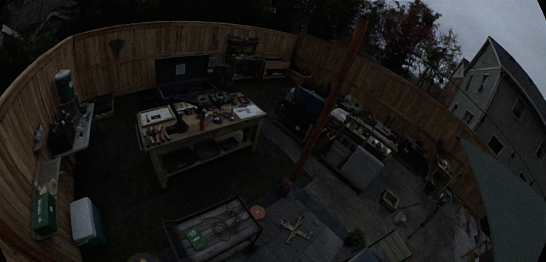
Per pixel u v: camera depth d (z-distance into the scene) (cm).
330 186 292.9
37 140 65.2
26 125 48.4
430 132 405.9
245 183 257.7
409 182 352.3
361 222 239.9
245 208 149.8
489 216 15.7
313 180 296.2
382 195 291.3
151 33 314.6
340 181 308.6
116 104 316.0
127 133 261.9
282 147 349.2
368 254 149.5
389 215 259.5
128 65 316.6
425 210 279.9
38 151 67.7
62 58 135.5
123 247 124.4
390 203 283.8
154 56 354.5
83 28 211.4
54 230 43.1
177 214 187.0
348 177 300.9
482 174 29.9
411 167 392.0
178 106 226.5
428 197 318.3
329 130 371.2
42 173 64.3
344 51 553.8
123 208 161.6
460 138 54.5
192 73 371.0
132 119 294.1
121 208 160.2
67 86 128.3
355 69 547.8
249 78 612.9
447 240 208.7
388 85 478.7
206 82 398.7
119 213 153.7
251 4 518.6
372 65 497.3
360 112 534.9
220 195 229.6
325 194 275.7
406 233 227.4
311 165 326.4
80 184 149.4
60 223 72.1
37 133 64.8
